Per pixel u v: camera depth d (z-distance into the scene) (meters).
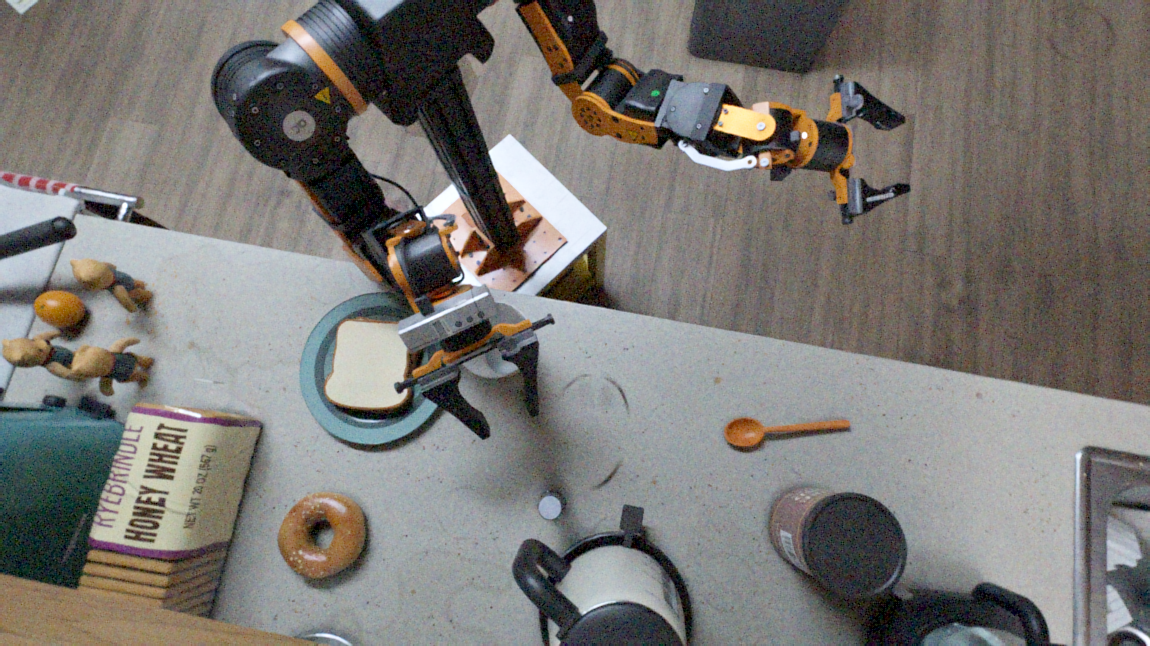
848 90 0.704
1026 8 1.927
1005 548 0.731
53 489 0.659
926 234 1.771
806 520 0.613
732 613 0.722
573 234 1.296
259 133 0.553
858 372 0.781
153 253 0.839
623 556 0.664
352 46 0.566
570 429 0.773
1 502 0.606
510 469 0.764
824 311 1.727
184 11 1.996
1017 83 1.871
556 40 0.683
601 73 0.750
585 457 0.765
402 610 0.731
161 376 0.800
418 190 1.838
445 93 0.723
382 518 0.754
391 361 0.761
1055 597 0.718
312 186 0.633
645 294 1.750
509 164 1.335
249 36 1.970
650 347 0.794
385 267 0.683
